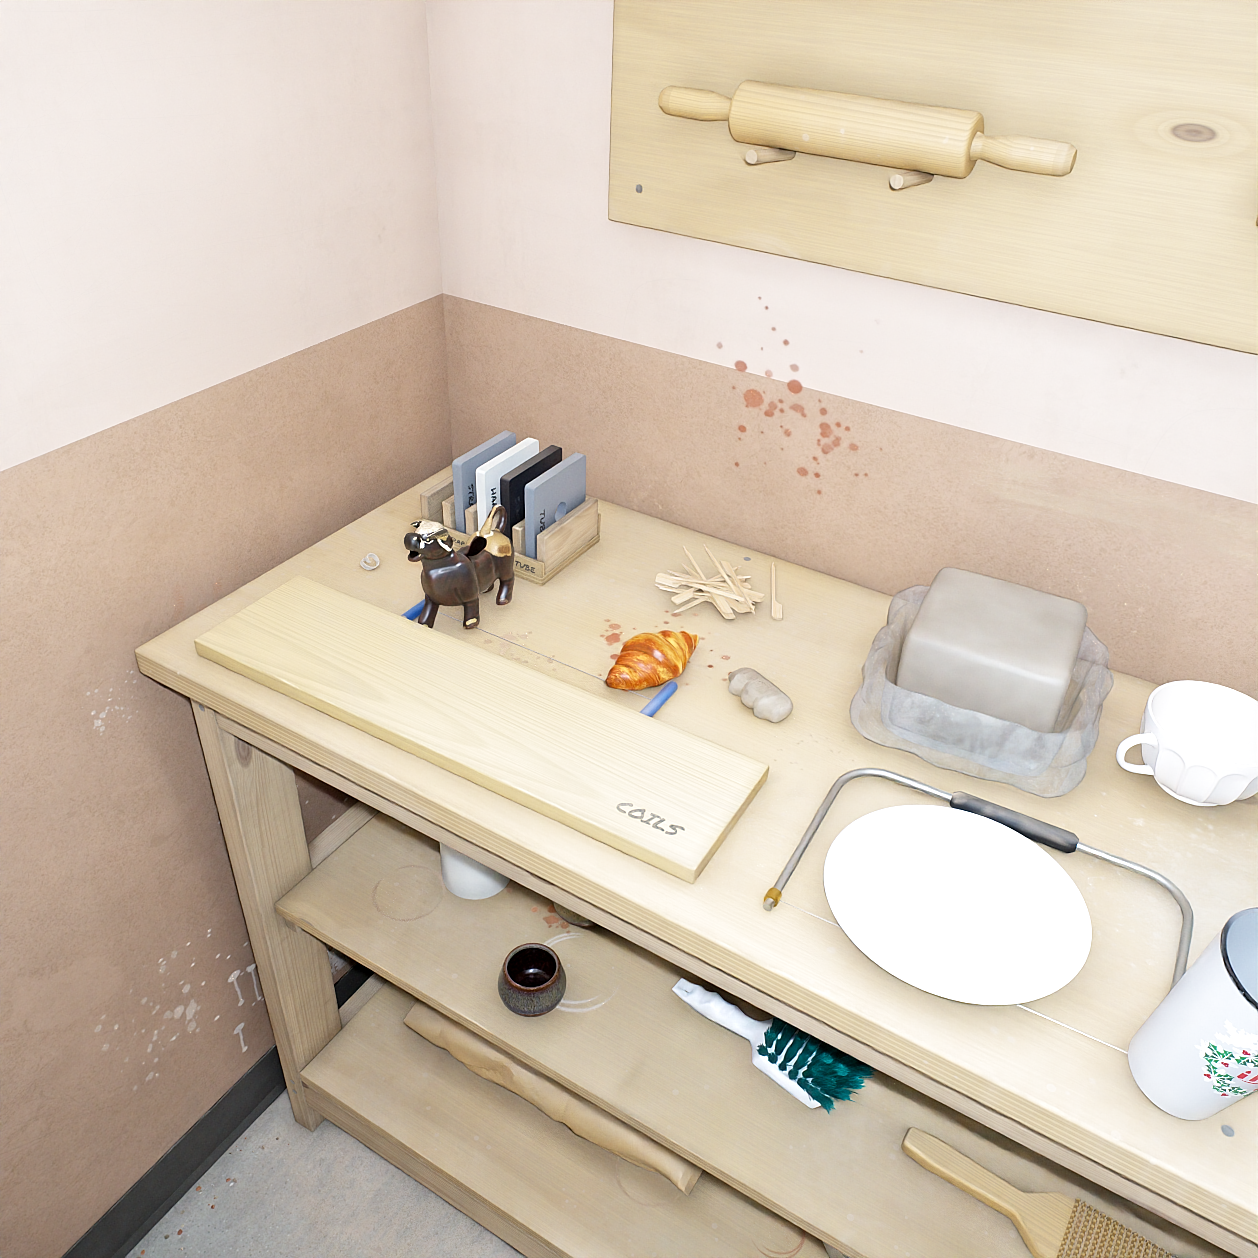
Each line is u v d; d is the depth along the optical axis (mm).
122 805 1226
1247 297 924
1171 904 901
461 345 1436
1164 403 1018
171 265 1052
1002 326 1061
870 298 1117
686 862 892
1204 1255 1060
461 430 1511
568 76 1173
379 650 1110
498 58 1207
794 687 1119
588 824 928
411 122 1263
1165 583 1099
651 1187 1434
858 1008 806
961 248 1027
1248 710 1014
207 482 1179
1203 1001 680
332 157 1179
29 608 1042
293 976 1457
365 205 1244
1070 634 1014
